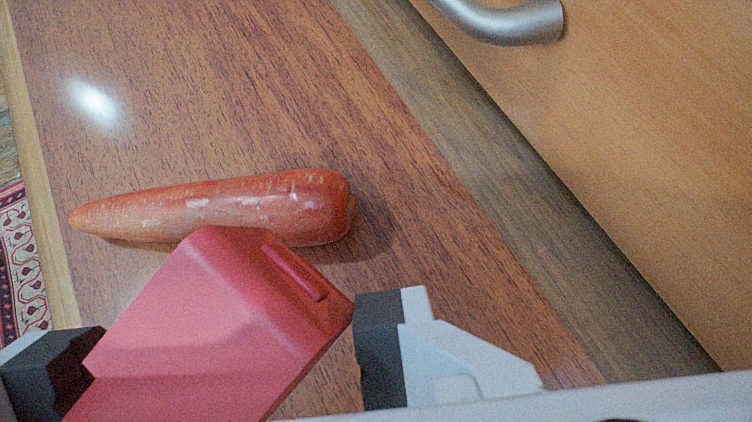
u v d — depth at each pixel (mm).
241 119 280
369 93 279
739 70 125
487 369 59
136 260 246
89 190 268
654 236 191
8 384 79
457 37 266
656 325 208
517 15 176
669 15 136
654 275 204
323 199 205
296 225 207
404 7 308
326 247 239
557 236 231
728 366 189
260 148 269
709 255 168
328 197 206
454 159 255
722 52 127
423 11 291
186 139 277
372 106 274
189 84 296
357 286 228
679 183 164
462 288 223
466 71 280
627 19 150
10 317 1209
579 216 234
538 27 176
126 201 228
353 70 288
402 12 306
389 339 77
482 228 235
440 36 286
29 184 277
